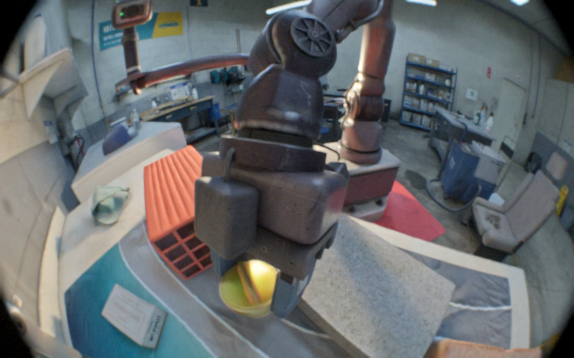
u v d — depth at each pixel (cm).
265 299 11.1
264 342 14.2
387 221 47.7
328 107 139.8
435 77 281.5
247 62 28.5
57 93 30.4
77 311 8.8
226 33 320.6
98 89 145.3
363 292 14.0
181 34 234.6
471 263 17.1
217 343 13.5
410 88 338.2
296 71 8.4
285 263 8.5
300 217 7.7
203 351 12.3
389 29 19.8
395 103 390.5
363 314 12.2
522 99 138.7
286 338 14.6
